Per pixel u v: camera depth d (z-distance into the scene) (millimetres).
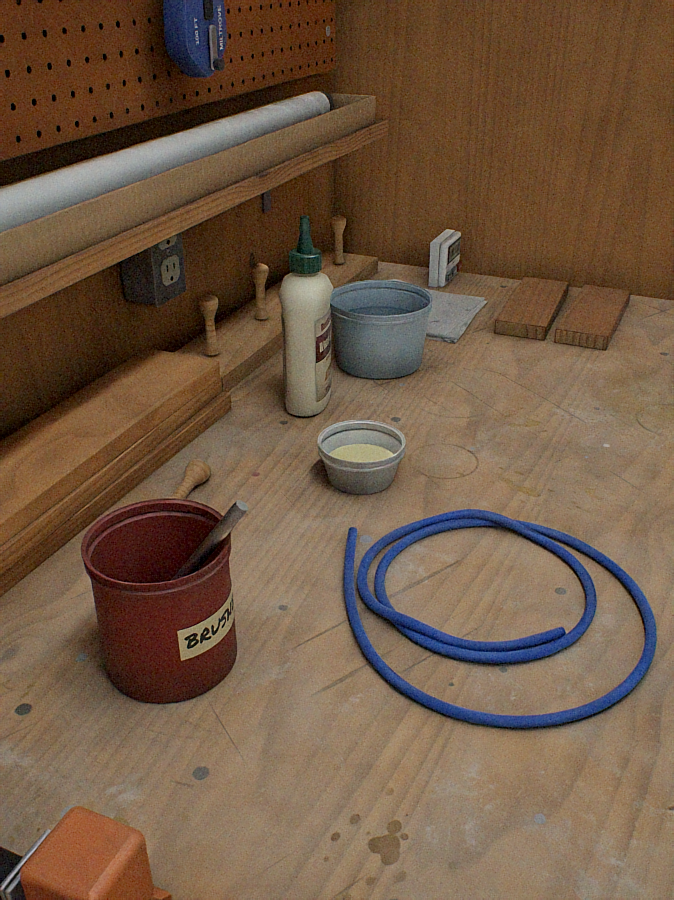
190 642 552
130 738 547
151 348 1005
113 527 589
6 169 750
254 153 878
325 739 546
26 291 615
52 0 726
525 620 642
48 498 697
